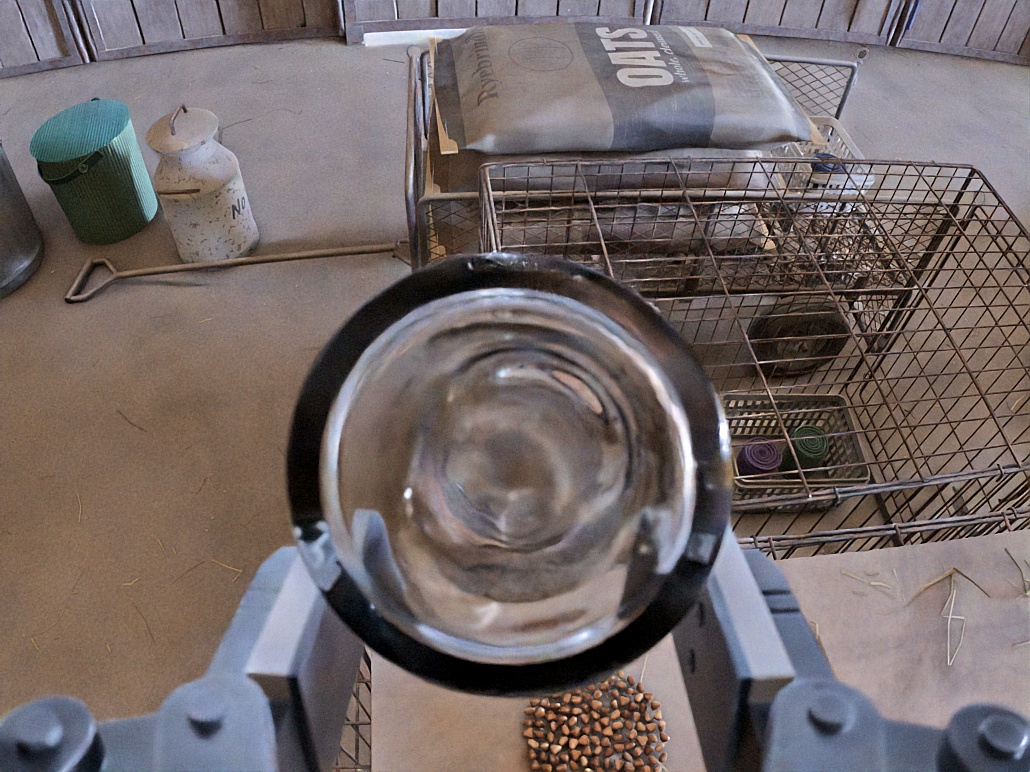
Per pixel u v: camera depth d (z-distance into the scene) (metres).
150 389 1.753
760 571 0.103
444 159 1.432
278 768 0.074
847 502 1.613
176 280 1.982
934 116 2.721
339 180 2.264
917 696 0.611
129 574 1.461
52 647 1.350
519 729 0.593
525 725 0.596
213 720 0.069
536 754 0.581
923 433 1.756
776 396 1.583
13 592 1.413
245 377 1.786
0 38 2.572
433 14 2.782
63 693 1.296
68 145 1.832
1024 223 2.327
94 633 1.377
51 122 1.905
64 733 0.067
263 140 2.394
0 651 1.332
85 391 1.741
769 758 0.066
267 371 1.799
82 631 1.377
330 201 2.200
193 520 1.546
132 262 2.024
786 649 0.087
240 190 1.910
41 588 1.425
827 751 0.066
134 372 1.783
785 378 1.844
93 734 0.067
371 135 2.418
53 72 2.730
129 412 1.709
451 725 0.593
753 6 2.911
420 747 0.581
